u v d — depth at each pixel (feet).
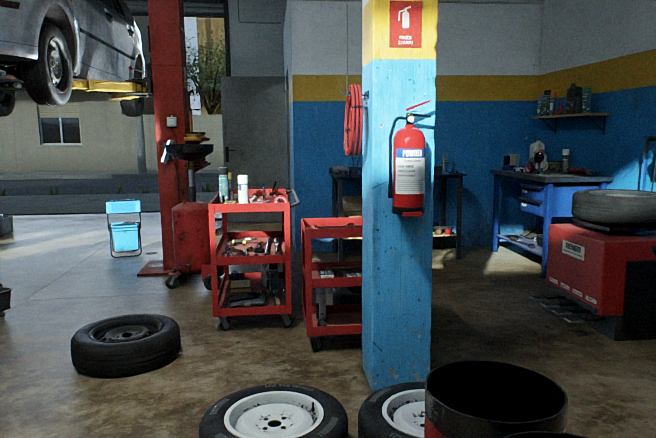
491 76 19.271
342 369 9.767
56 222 26.522
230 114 25.146
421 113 8.368
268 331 11.669
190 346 10.890
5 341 11.289
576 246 11.664
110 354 9.408
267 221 25.940
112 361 9.421
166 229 16.649
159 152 16.288
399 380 8.987
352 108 8.325
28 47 11.813
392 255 8.655
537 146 18.700
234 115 25.147
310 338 11.250
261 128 25.267
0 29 11.208
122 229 18.781
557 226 12.455
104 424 8.015
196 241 14.714
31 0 11.790
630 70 14.669
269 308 11.596
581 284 11.519
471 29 18.947
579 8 16.978
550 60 18.745
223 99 25.037
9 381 9.462
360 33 18.548
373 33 8.111
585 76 16.717
